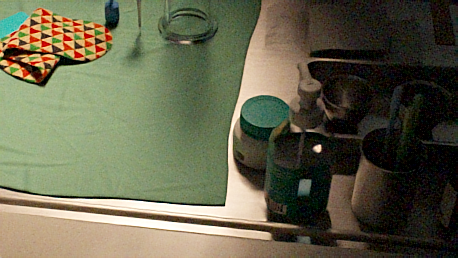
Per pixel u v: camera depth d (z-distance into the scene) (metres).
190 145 0.990
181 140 0.996
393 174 0.852
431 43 1.151
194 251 0.749
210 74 1.086
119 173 0.954
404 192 0.872
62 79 1.070
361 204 0.900
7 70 1.074
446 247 0.831
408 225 0.913
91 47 1.112
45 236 0.757
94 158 0.970
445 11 1.204
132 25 1.157
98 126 1.009
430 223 0.916
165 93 1.056
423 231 0.908
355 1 1.218
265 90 1.069
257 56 1.118
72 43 1.106
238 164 0.972
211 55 1.115
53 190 0.932
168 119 1.022
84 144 0.986
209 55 1.114
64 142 0.988
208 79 1.079
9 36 1.125
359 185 0.892
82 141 0.990
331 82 1.022
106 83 1.067
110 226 0.767
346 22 1.143
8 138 0.990
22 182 0.939
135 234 0.761
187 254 0.747
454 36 1.164
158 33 1.145
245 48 1.127
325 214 0.921
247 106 0.954
